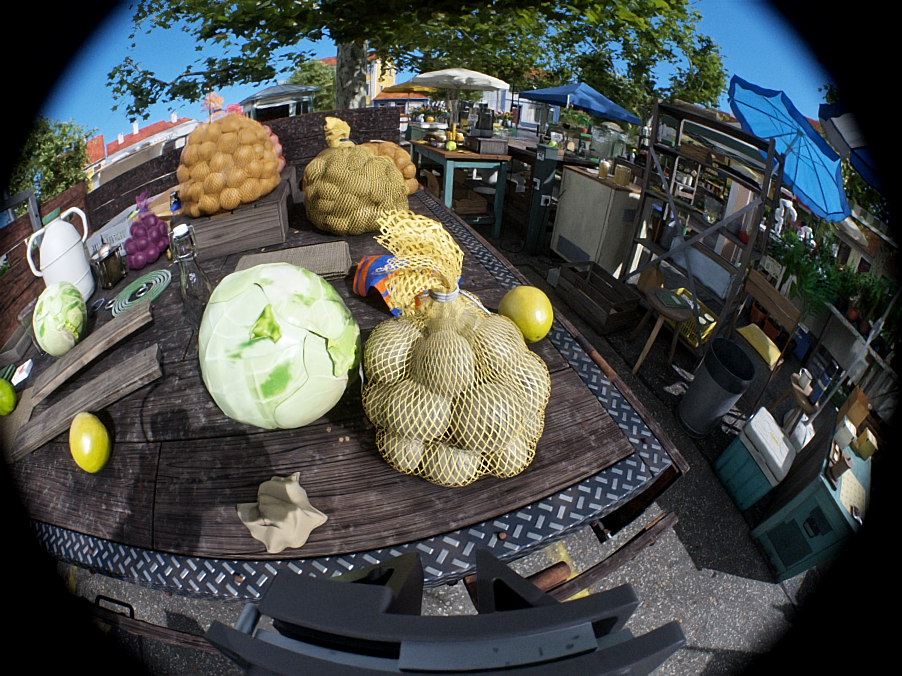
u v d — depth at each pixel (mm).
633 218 2047
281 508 249
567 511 293
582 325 1970
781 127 1182
